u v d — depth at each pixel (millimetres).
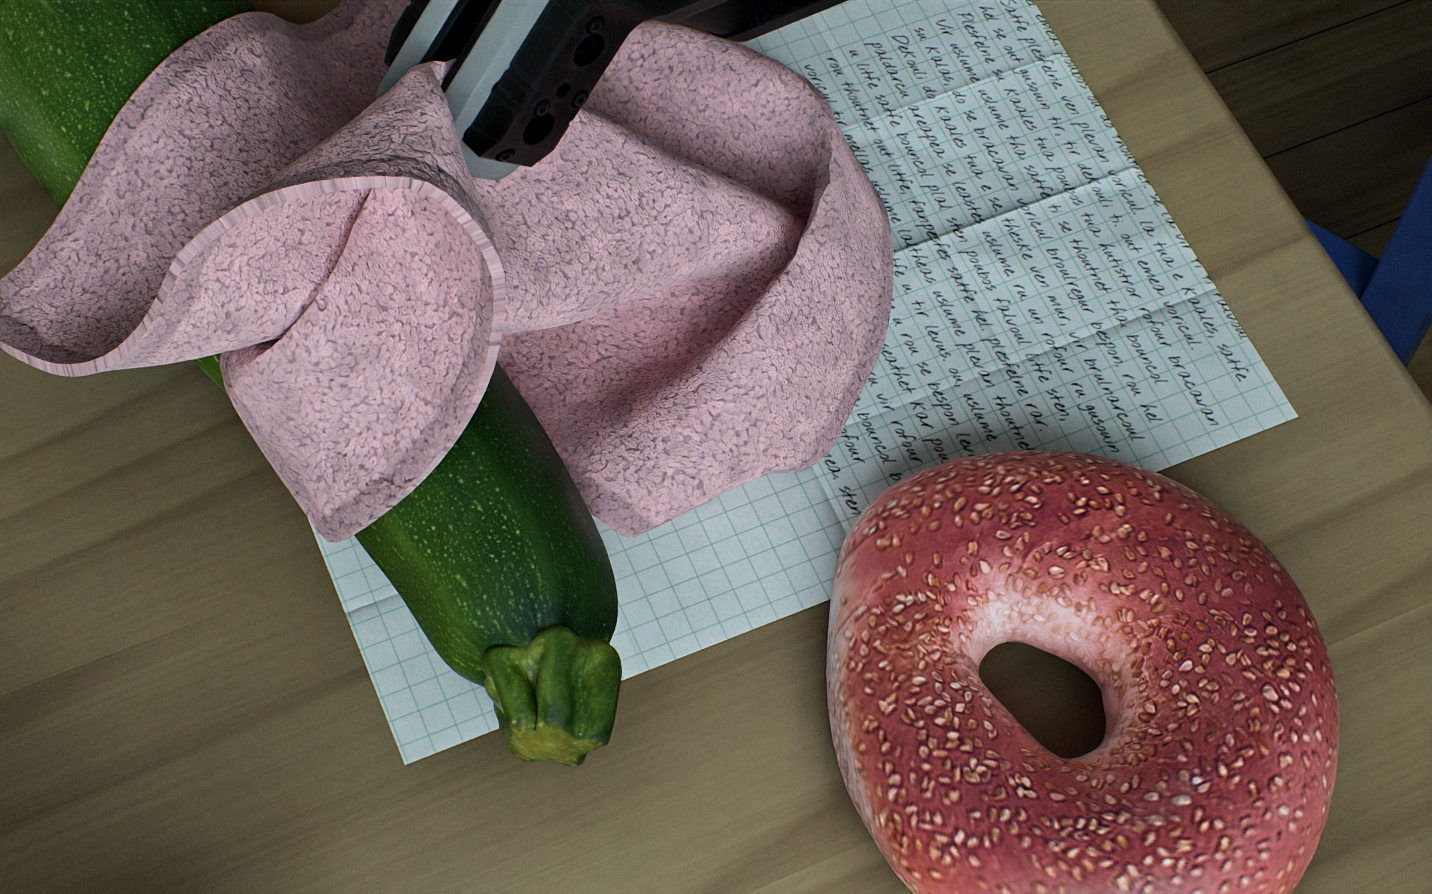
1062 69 470
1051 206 454
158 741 396
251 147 398
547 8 373
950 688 380
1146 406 432
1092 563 390
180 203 395
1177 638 381
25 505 418
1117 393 433
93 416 427
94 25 405
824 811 392
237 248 363
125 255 397
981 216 452
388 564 389
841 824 391
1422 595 414
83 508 418
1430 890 388
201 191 395
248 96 403
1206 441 428
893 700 379
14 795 391
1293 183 1371
